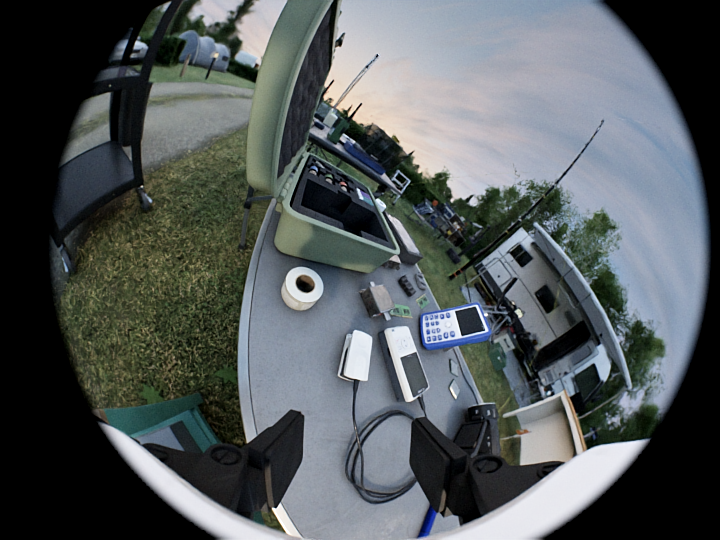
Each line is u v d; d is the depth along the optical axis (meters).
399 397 0.158
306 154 0.314
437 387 0.216
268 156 0.106
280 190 0.159
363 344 0.179
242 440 0.152
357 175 3.454
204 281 0.414
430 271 2.371
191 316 0.302
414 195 6.165
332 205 0.326
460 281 3.437
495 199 7.983
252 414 0.063
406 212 4.189
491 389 1.217
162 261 0.275
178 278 0.319
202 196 0.552
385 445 0.099
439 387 0.218
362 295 0.265
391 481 0.058
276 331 0.136
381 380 0.173
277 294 0.166
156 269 0.240
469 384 0.265
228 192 0.753
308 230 0.185
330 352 0.162
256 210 0.856
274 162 0.109
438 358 0.278
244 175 0.945
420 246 2.957
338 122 0.441
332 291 0.232
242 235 0.601
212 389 0.212
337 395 0.127
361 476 0.054
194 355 0.236
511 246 4.078
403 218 3.487
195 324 0.299
